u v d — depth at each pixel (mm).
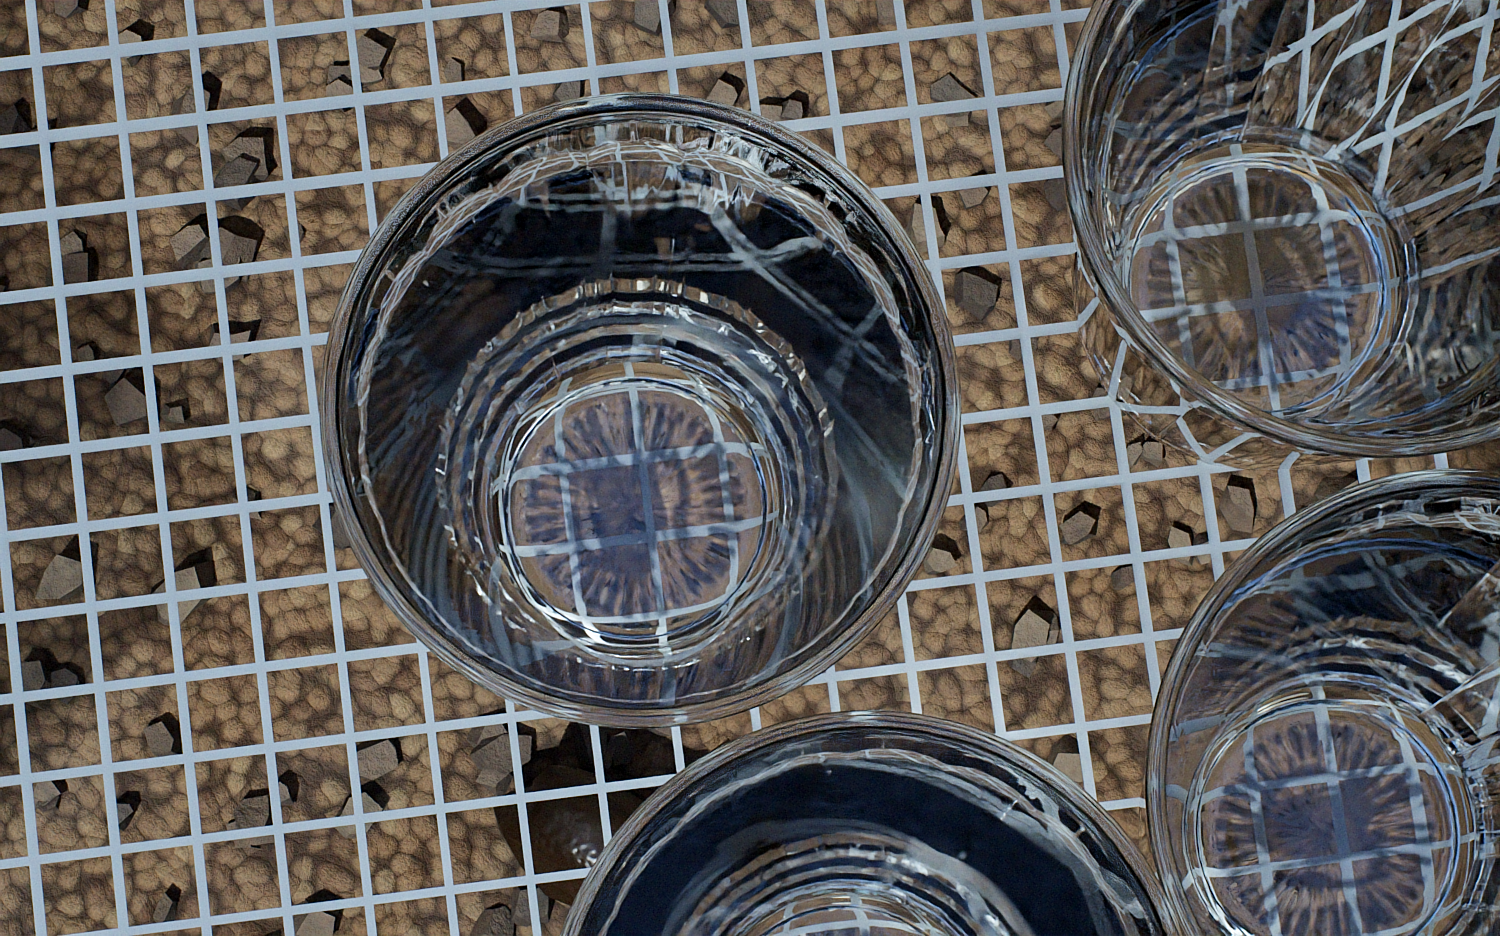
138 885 831
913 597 845
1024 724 843
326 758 836
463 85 581
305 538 846
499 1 583
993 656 568
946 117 865
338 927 828
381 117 862
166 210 856
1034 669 846
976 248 861
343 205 859
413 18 586
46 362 850
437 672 841
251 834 560
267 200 858
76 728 837
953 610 846
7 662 837
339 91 858
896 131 865
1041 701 844
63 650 838
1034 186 865
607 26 868
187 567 840
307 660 565
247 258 851
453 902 560
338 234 857
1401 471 854
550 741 837
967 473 573
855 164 862
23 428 847
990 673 568
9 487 843
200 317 851
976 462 851
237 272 578
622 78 865
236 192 577
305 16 865
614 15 868
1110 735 844
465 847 834
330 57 864
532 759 836
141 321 573
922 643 844
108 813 560
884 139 864
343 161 861
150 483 845
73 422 570
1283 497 577
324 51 864
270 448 847
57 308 573
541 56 866
